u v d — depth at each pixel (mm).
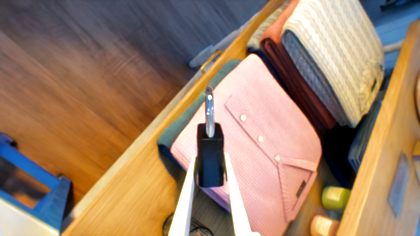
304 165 476
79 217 354
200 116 362
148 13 1204
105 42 1078
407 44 522
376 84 551
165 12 1259
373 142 401
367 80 520
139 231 389
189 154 341
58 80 966
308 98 517
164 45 1247
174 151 336
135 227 386
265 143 423
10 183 866
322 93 480
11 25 888
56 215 503
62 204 594
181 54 1304
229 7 1524
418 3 1683
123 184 378
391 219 393
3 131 861
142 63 1174
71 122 987
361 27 524
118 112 1097
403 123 447
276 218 429
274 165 432
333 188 687
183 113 403
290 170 456
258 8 1684
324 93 479
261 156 416
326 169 727
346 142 677
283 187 437
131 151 945
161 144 401
